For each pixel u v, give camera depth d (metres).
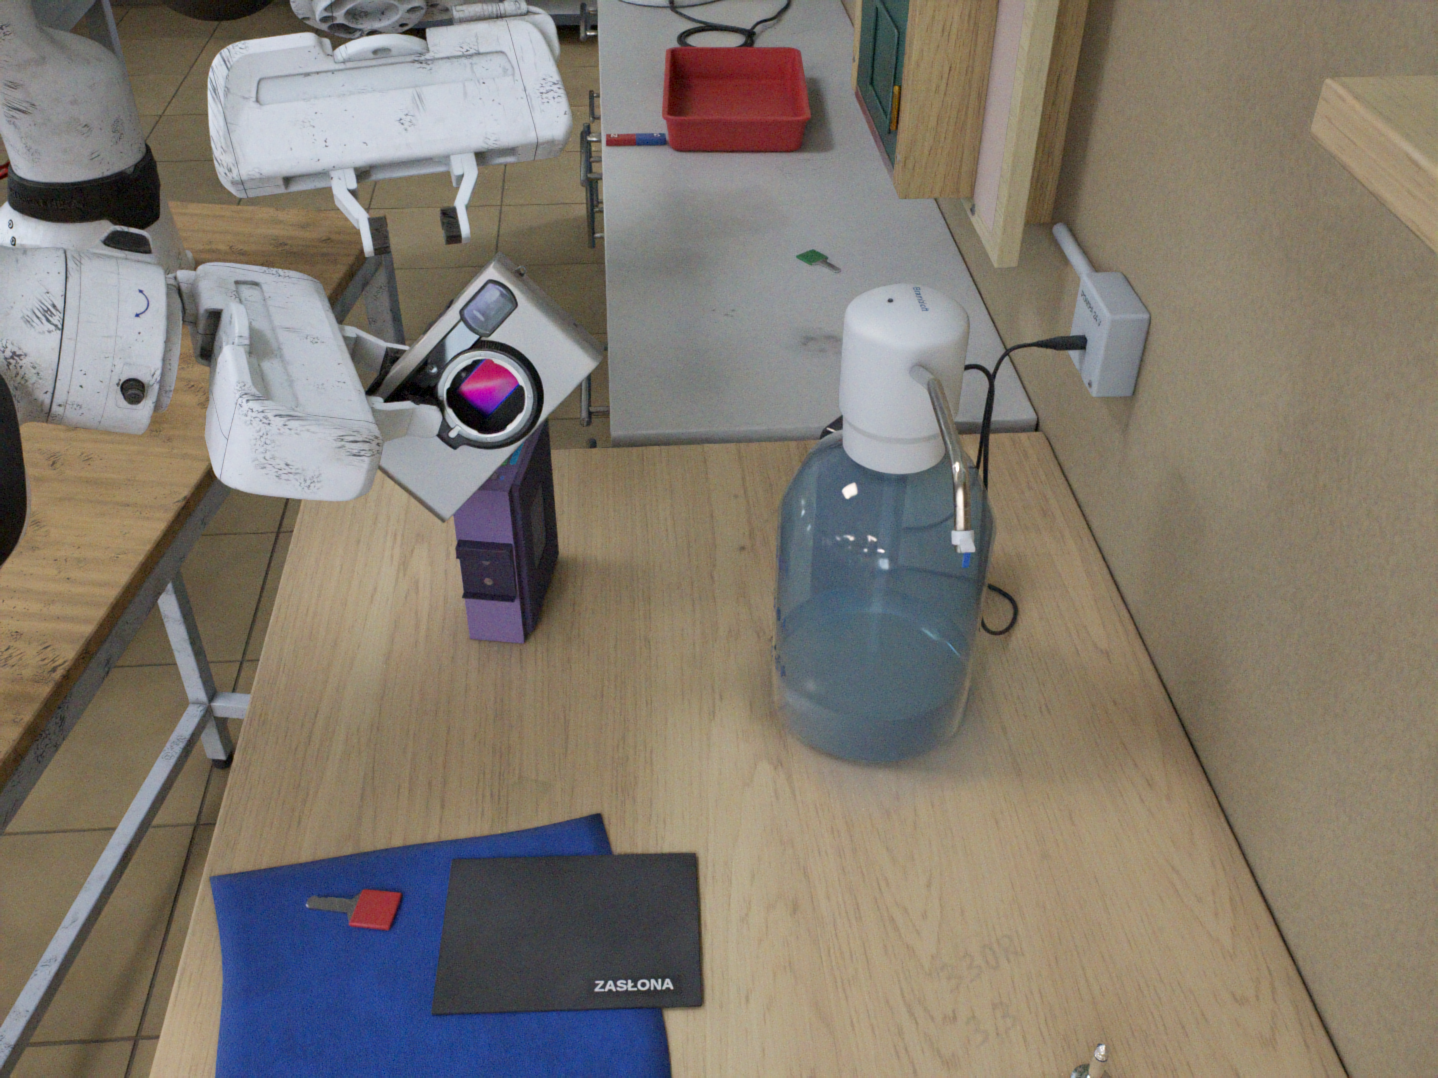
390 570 1.002
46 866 1.857
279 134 0.764
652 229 1.442
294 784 0.841
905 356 0.707
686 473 1.099
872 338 0.710
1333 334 0.684
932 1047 0.705
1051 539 1.035
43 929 1.778
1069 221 1.072
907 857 0.800
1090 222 1.025
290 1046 0.702
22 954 1.748
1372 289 0.647
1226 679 0.823
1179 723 0.886
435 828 0.815
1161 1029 0.714
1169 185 0.877
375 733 0.875
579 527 1.043
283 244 1.388
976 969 0.741
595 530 1.040
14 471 0.644
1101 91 0.991
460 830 0.814
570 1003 0.719
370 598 0.977
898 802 0.833
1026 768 0.855
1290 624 0.741
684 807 0.829
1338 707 0.694
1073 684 0.913
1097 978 0.738
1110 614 0.969
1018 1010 0.722
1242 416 0.788
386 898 0.769
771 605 0.974
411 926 0.759
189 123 3.894
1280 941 0.757
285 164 0.764
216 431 0.688
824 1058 0.700
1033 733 0.878
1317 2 0.686
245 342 0.712
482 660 0.928
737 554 1.019
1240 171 0.777
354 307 3.068
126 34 4.478
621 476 1.095
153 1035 1.662
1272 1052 0.704
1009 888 0.783
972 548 0.620
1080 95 1.035
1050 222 1.116
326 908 0.765
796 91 1.690
